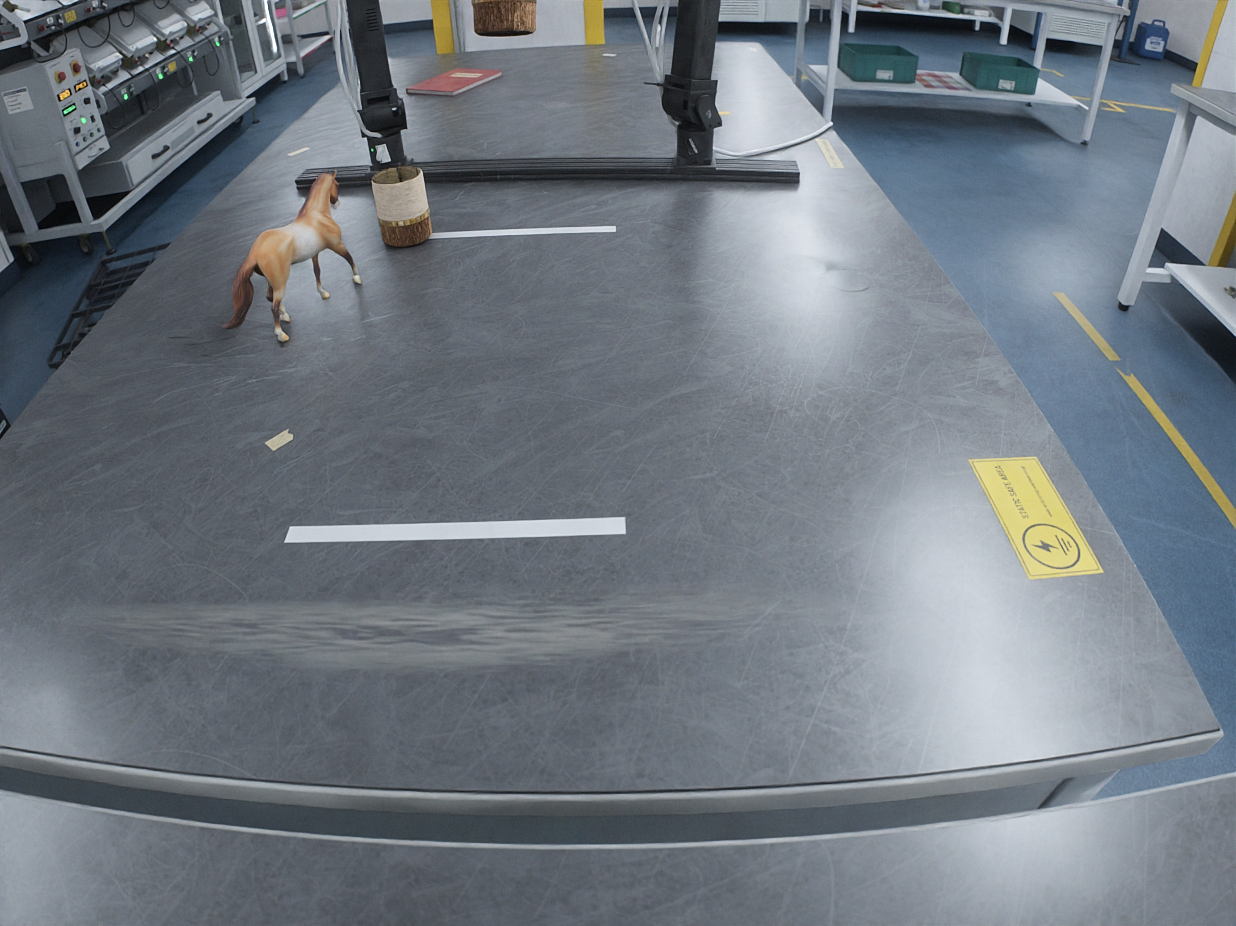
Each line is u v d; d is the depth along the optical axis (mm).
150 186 3531
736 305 920
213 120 4188
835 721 501
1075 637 536
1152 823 416
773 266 995
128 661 551
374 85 1158
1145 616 543
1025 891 397
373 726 511
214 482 711
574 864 436
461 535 648
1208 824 408
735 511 658
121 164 3339
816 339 858
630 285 966
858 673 529
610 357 843
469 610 588
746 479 688
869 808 573
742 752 488
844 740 490
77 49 2879
